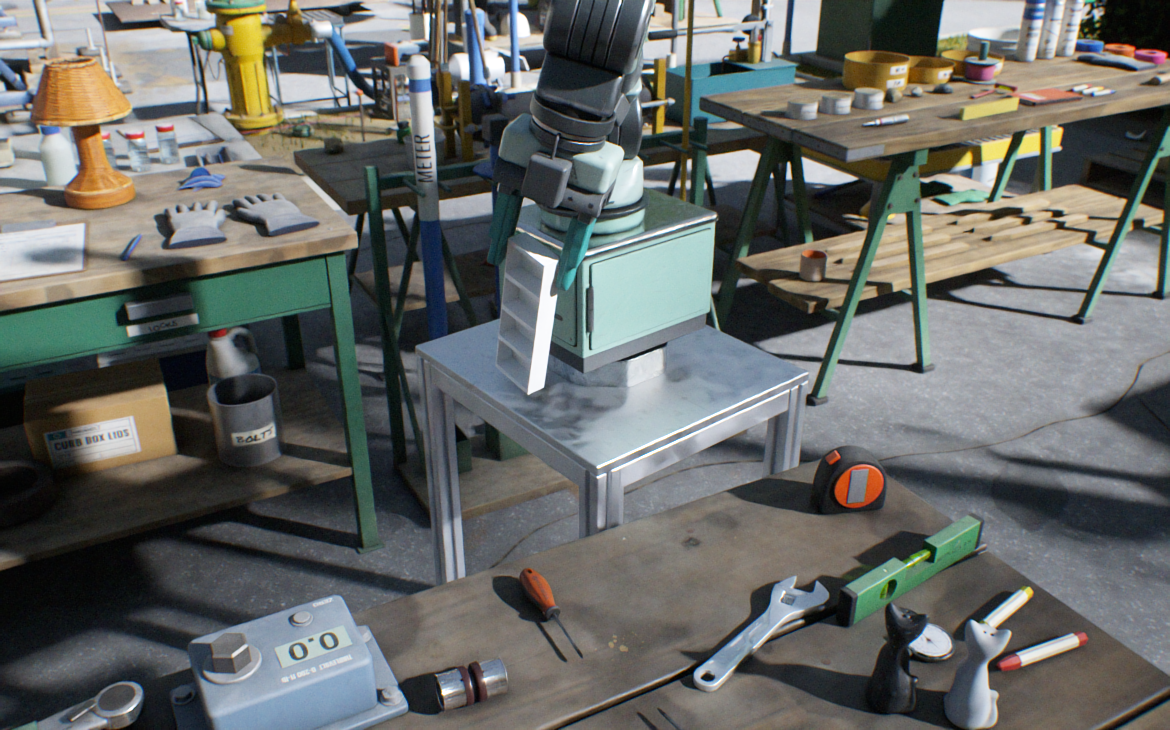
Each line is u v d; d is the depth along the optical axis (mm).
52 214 2219
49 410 2302
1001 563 1174
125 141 2972
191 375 3065
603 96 799
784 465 1605
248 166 2534
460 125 3141
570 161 827
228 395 2446
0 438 2501
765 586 1142
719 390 1504
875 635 1070
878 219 2910
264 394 2467
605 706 994
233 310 2083
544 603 1091
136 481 2331
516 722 969
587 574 1163
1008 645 1056
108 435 2343
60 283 1881
